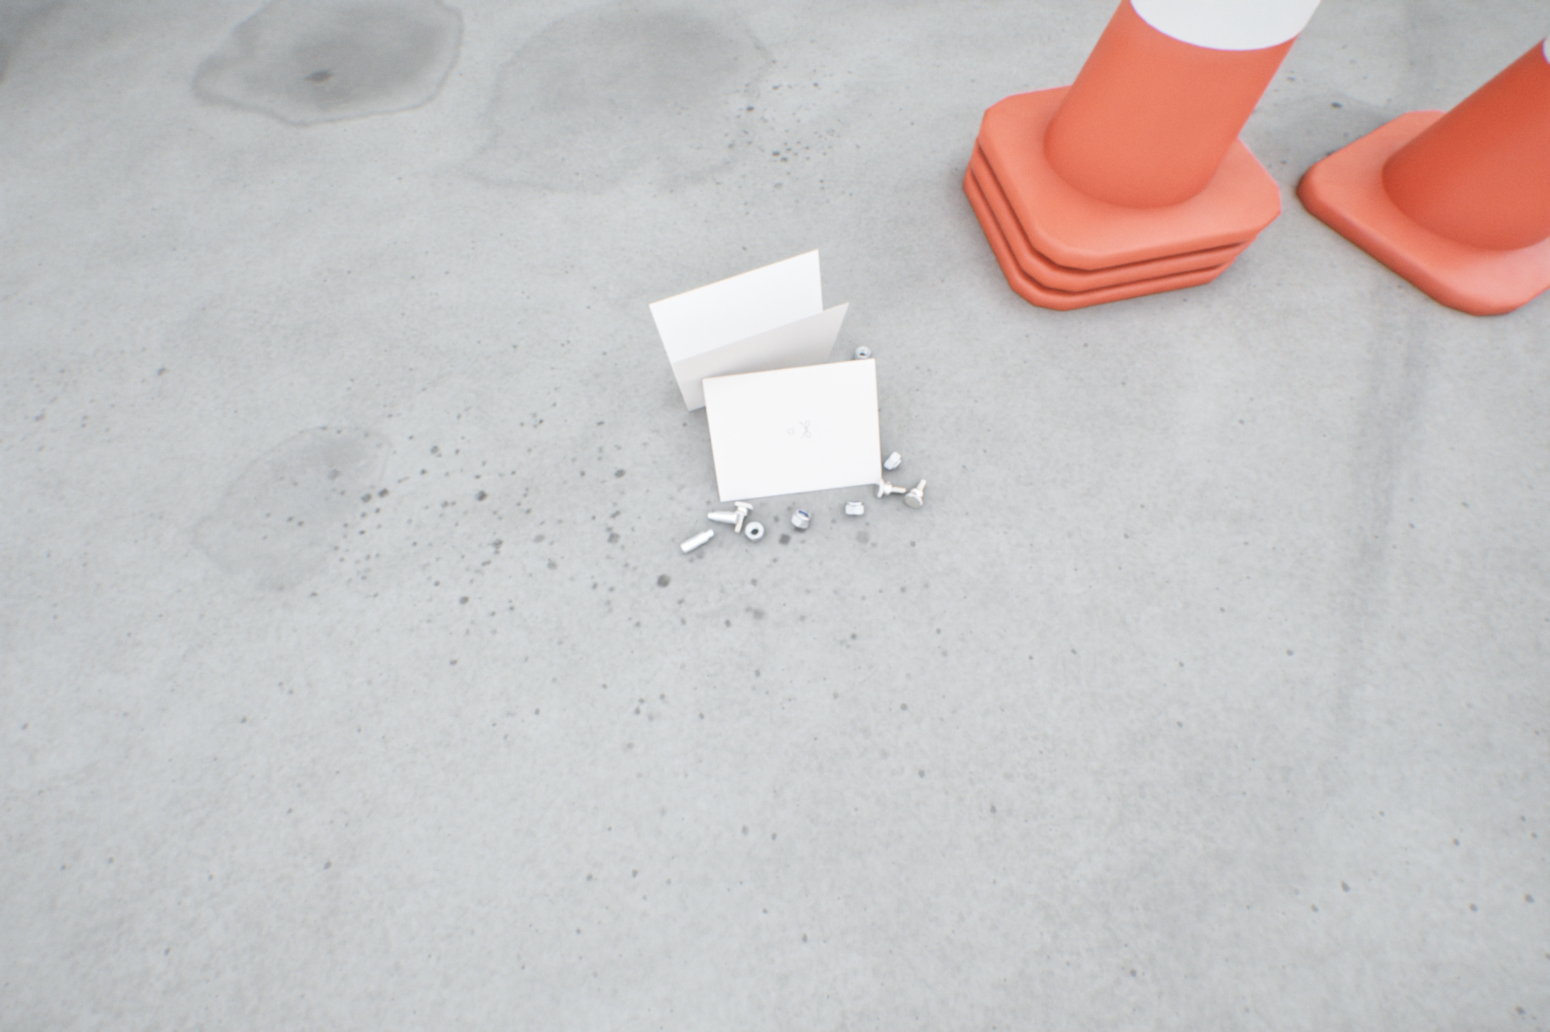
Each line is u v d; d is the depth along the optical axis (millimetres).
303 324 615
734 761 426
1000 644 452
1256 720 423
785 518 502
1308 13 403
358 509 523
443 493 526
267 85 794
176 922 399
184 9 884
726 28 805
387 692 456
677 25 813
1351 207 596
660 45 795
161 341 614
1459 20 747
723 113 730
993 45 765
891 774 418
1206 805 402
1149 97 454
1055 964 370
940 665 447
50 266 667
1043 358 560
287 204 694
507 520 512
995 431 529
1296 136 671
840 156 689
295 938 392
